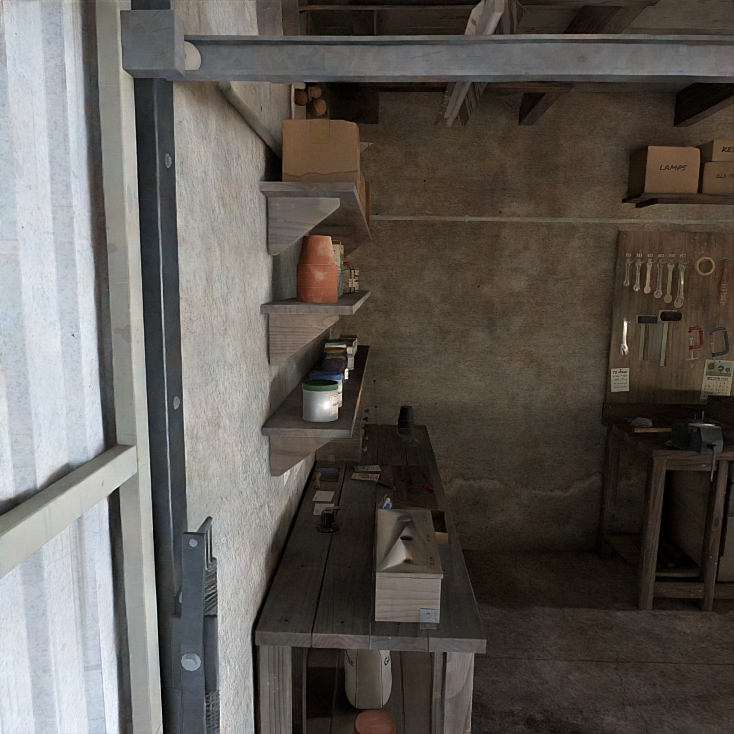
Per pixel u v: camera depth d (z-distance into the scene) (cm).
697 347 328.7
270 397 162.5
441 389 346.0
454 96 243.3
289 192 141.8
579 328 337.5
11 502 59.3
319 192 141.1
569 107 319.3
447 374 344.5
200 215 97.9
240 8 121.1
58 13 62.7
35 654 62.7
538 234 330.3
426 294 337.8
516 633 274.9
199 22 95.1
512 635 273.3
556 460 350.1
